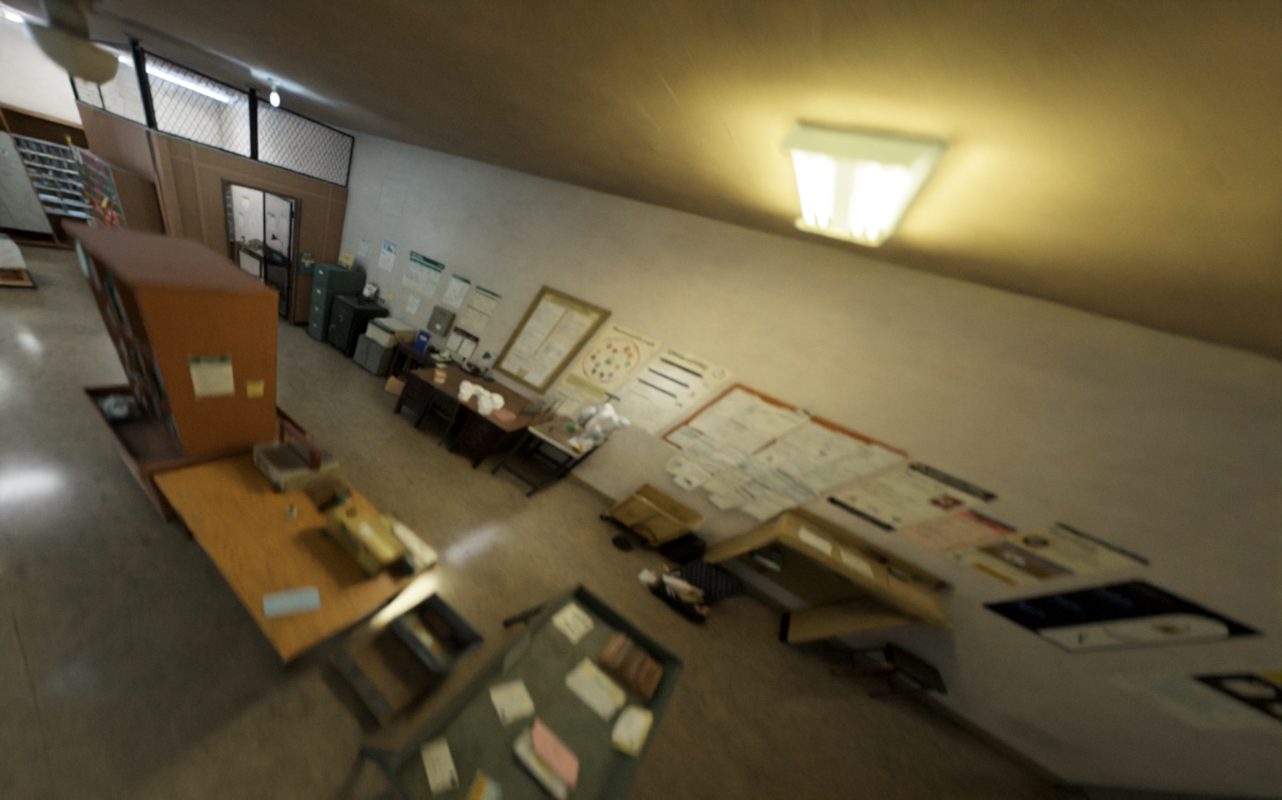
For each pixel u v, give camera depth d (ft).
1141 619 7.178
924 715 9.710
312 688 6.466
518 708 5.037
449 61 4.548
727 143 4.255
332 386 15.680
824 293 8.109
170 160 11.891
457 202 12.903
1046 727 8.711
